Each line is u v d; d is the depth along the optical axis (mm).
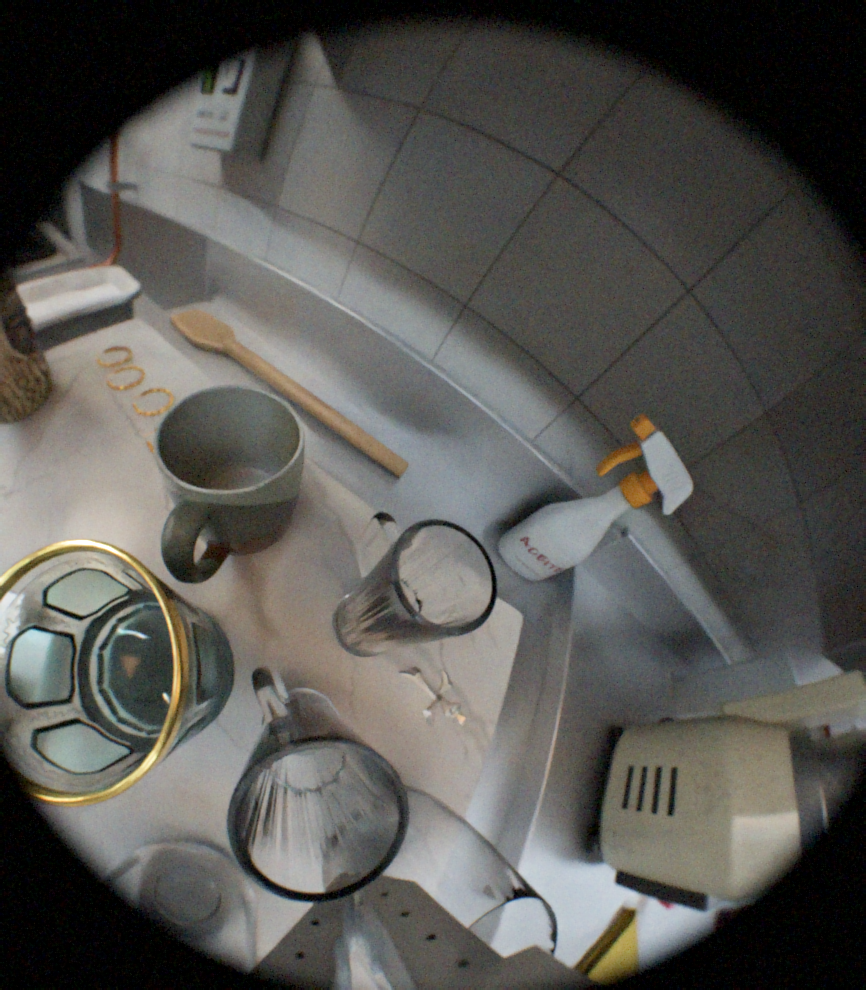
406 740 147
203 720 72
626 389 216
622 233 131
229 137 99
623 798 146
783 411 143
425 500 311
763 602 267
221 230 217
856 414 93
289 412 141
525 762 197
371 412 329
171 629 56
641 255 136
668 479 188
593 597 339
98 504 107
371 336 259
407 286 229
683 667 405
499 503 346
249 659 128
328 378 317
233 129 93
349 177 157
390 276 226
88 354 129
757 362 136
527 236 163
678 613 336
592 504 245
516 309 211
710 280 121
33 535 70
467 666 199
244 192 176
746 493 208
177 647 55
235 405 136
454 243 186
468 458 320
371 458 301
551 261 171
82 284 159
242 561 154
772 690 196
